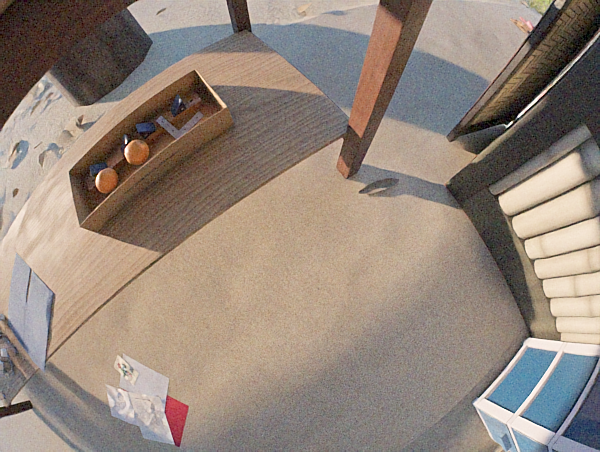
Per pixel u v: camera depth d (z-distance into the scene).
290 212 0.790
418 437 0.630
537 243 0.533
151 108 0.586
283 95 0.628
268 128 0.605
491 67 0.982
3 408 0.347
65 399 0.624
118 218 0.560
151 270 0.753
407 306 0.730
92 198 0.569
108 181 0.519
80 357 0.677
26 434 0.505
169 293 0.738
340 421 0.656
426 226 0.781
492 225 0.687
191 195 0.570
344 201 0.797
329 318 0.726
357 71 0.918
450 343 0.701
